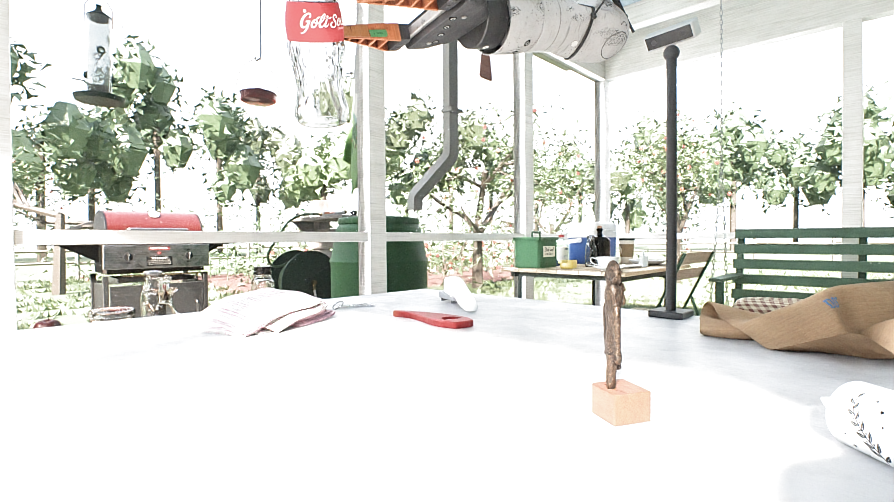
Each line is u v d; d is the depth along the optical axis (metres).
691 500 0.251
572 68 3.310
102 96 1.493
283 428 0.355
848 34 2.547
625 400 0.354
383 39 0.495
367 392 0.440
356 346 0.632
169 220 3.094
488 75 1.539
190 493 0.262
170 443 0.328
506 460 0.301
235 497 0.258
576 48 0.576
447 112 2.513
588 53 0.588
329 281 3.121
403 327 0.768
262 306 0.758
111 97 1.513
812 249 2.578
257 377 0.489
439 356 0.575
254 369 0.520
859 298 0.624
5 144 1.170
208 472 0.286
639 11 3.004
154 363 0.546
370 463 0.298
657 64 3.276
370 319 0.848
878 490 0.255
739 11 2.914
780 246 2.683
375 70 2.007
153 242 1.427
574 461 0.299
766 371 0.493
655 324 0.774
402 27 0.506
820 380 0.458
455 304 1.038
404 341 0.661
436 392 0.438
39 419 0.370
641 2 2.993
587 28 0.557
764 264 2.728
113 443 0.327
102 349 0.617
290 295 0.822
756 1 2.848
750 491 0.259
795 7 2.711
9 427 0.353
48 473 0.283
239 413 0.386
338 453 0.313
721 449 0.312
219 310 0.761
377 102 2.018
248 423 0.365
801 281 2.592
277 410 0.393
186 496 0.259
